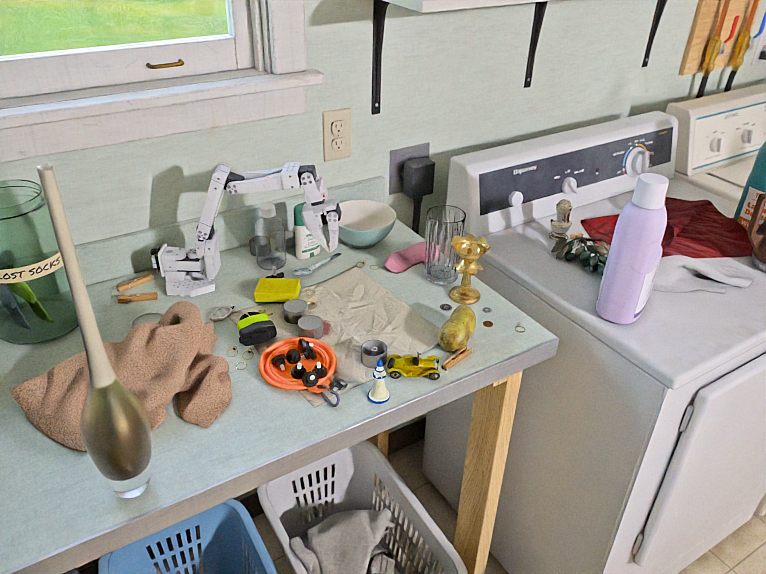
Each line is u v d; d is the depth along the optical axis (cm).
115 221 126.8
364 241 138.7
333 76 137.2
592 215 160.7
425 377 108.2
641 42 184.2
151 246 131.4
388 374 108.6
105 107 111.6
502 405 131.1
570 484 142.0
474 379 109.7
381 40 137.0
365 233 136.8
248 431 96.9
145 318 119.7
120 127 117.3
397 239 147.6
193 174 130.8
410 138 156.1
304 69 130.9
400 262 137.7
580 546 145.0
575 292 131.2
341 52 135.5
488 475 143.2
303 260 138.7
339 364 110.2
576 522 143.8
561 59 170.5
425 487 202.9
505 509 167.7
